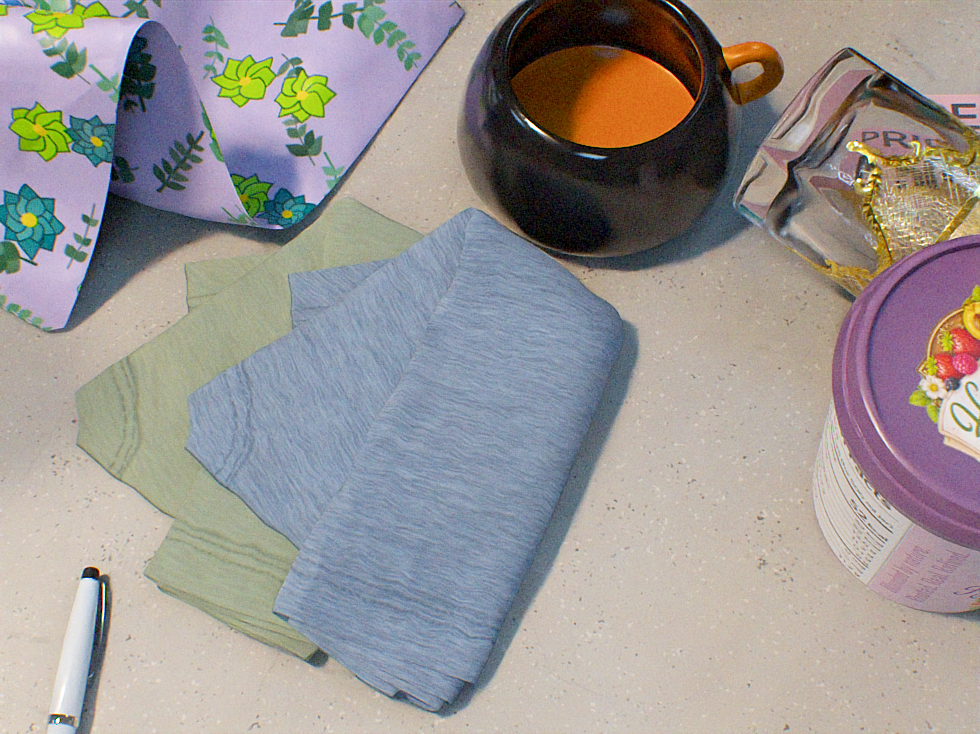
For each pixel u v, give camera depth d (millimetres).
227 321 674
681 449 660
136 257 696
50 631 627
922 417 544
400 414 629
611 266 695
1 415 664
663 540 644
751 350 679
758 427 664
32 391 669
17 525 645
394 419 629
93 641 620
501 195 675
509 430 633
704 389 671
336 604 610
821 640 627
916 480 533
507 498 626
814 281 693
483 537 621
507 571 620
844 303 688
